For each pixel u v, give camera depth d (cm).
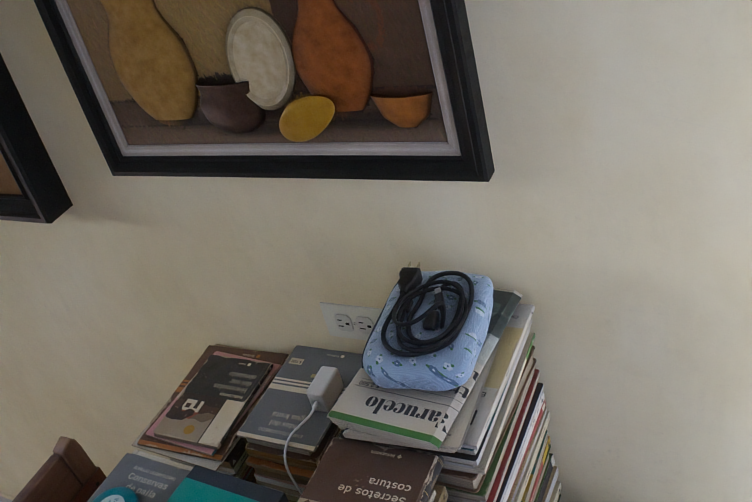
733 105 79.2
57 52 110.4
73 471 135.5
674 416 109.1
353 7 88.9
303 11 91.3
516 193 97.2
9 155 124.6
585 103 86.1
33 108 125.0
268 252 122.7
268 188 114.1
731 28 74.6
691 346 100.4
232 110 103.8
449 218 103.9
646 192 89.6
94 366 169.8
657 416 110.4
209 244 127.4
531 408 109.6
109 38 106.3
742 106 78.9
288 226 117.3
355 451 91.4
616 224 93.9
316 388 113.8
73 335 165.3
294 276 123.6
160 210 127.3
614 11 78.5
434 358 90.0
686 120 82.4
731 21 74.2
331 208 111.5
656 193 89.2
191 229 127.0
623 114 85.0
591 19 80.0
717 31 75.4
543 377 114.9
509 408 99.1
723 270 91.6
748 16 73.2
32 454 220.0
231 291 132.7
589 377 111.1
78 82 113.2
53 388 185.9
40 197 129.8
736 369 99.6
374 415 91.1
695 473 114.3
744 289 91.9
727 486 113.3
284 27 94.3
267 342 137.4
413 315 96.1
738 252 89.3
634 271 97.0
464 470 92.5
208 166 112.9
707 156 83.8
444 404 90.1
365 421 90.6
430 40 87.1
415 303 98.7
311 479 89.2
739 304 93.5
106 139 118.5
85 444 198.5
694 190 86.9
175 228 128.5
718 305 94.8
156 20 100.9
